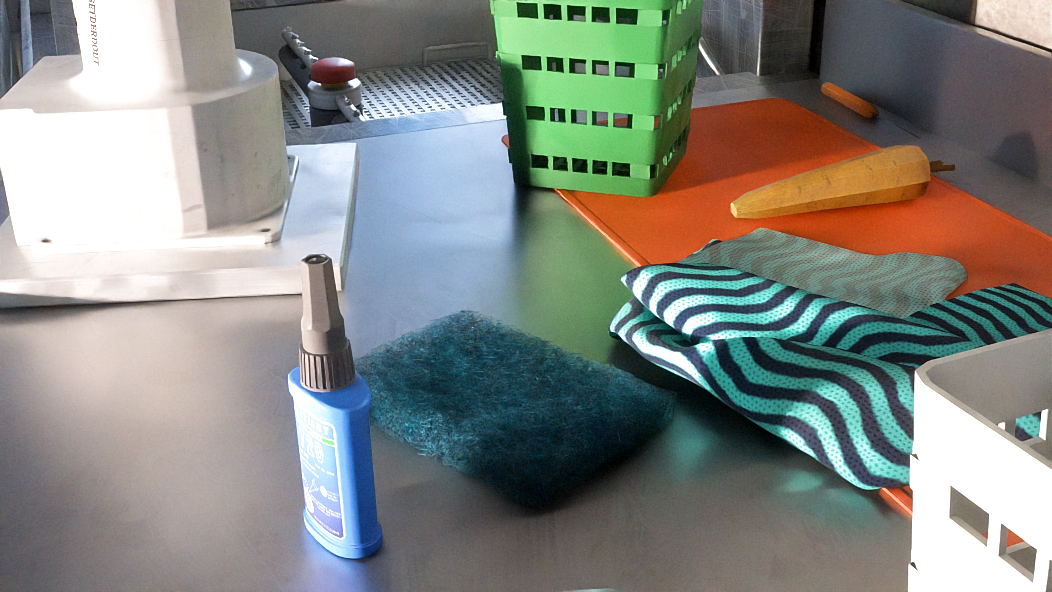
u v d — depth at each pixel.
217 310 0.641
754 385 0.515
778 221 0.727
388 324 0.623
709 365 0.527
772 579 0.442
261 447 0.525
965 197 0.754
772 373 0.513
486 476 0.502
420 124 0.911
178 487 0.500
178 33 0.654
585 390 0.536
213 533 0.472
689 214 0.739
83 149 0.649
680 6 0.732
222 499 0.492
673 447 0.519
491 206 0.761
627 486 0.494
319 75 1.172
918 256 0.658
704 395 0.556
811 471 0.501
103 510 0.487
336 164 0.785
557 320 0.624
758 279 0.587
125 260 0.660
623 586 0.440
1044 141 0.766
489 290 0.656
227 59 0.684
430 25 1.493
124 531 0.475
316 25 1.447
